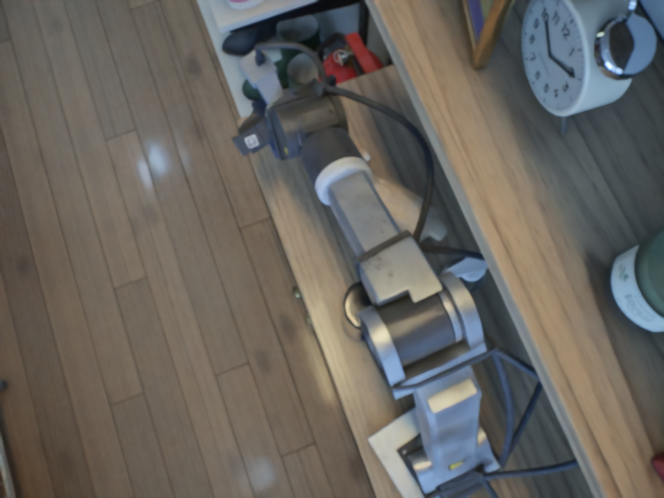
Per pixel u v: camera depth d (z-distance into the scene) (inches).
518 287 16.75
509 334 33.54
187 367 69.04
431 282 18.38
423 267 18.67
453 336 18.48
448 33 18.88
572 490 31.38
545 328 16.44
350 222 20.12
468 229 35.16
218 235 73.06
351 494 65.19
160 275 71.91
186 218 73.70
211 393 68.23
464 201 17.75
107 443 67.01
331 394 67.97
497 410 32.50
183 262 72.26
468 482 25.22
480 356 18.61
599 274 16.81
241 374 68.72
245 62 26.52
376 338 17.98
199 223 73.50
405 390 18.60
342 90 22.82
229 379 68.60
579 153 17.76
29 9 81.98
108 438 67.14
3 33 81.02
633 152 17.74
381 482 31.66
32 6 82.10
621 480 15.40
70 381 68.85
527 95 18.28
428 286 18.33
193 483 65.78
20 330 70.48
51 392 68.56
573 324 16.46
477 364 33.15
